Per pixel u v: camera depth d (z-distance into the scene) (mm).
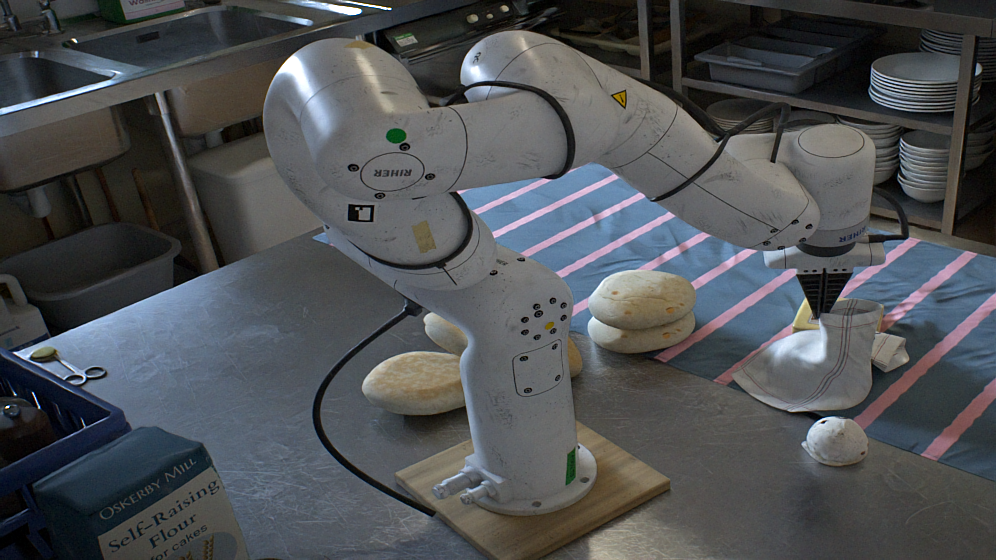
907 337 1361
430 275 906
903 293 1471
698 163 888
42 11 2856
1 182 2416
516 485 1078
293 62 811
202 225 2739
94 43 2874
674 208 910
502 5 3234
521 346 980
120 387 1334
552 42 824
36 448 1023
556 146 765
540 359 1001
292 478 1166
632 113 859
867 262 1101
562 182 1847
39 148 2442
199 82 2681
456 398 1240
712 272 1543
